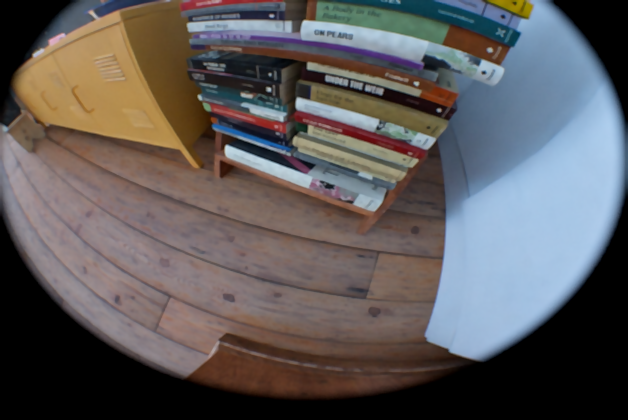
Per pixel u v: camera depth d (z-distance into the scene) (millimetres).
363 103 250
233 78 290
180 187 603
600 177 112
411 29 136
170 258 435
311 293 411
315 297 403
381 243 518
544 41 214
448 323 271
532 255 192
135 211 519
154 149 709
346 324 346
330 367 209
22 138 535
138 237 460
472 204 427
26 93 401
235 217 551
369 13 135
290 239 518
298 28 210
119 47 245
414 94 215
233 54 298
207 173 650
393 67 176
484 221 360
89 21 218
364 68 186
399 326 333
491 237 316
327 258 484
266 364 196
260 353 234
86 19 262
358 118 279
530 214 239
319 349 287
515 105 364
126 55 265
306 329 334
